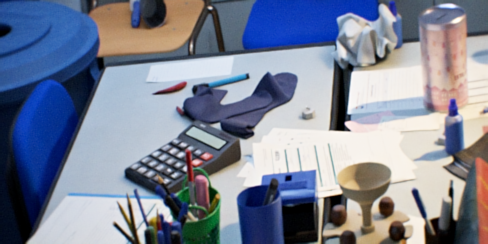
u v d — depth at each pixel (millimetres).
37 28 3843
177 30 4794
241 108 3228
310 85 3314
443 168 2875
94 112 3339
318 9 4722
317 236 2684
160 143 3147
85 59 3766
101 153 3142
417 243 2621
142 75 3496
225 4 5235
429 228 2473
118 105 3357
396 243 2409
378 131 3053
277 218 2600
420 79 3261
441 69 3065
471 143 2955
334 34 4534
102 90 3447
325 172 2916
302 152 3008
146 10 4917
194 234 2606
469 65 3293
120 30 4859
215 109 3233
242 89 3345
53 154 3323
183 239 2621
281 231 2618
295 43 4544
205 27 5267
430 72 3080
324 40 4533
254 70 3433
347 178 2466
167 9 4978
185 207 2561
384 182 2452
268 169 2960
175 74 3473
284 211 2703
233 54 3539
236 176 2962
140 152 3121
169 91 3377
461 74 3079
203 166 2965
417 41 3459
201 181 2670
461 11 3094
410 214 2730
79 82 3770
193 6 4971
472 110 3086
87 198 2943
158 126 3226
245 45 4602
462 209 2441
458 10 3101
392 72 3317
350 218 2504
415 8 5179
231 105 3261
